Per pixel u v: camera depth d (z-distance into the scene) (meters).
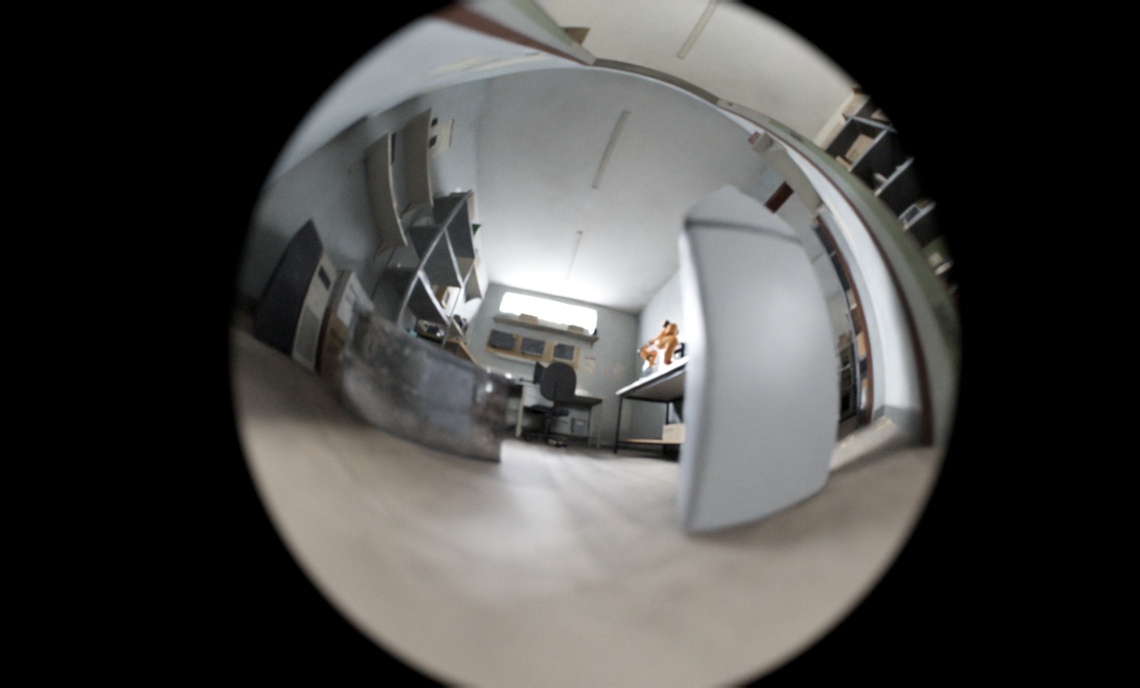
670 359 2.213
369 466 0.164
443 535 0.140
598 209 2.672
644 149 1.725
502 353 4.098
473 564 0.107
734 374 0.328
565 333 4.418
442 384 0.691
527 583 0.107
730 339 0.349
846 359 2.000
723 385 0.328
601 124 1.461
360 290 0.592
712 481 0.276
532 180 2.250
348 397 0.323
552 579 0.129
